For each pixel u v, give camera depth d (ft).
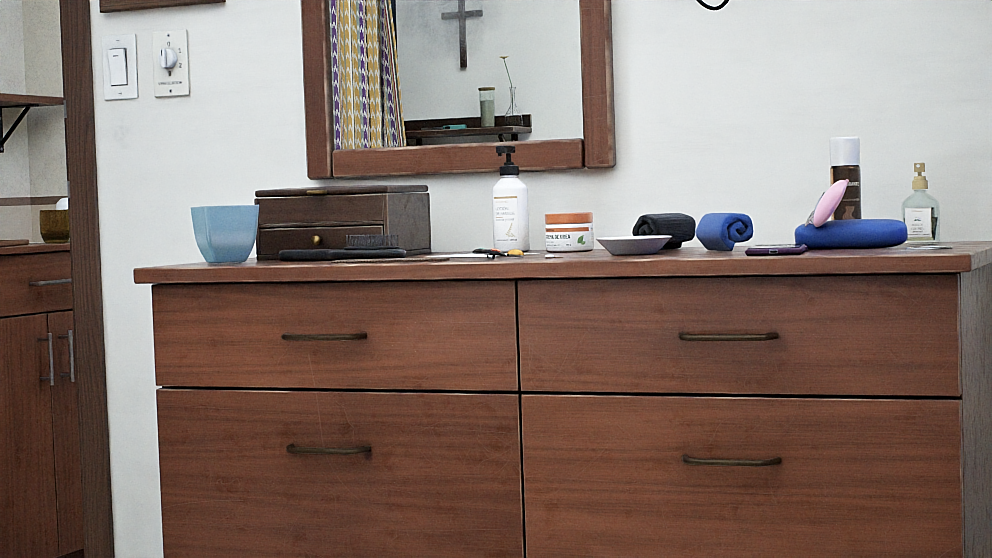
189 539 8.552
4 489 13.351
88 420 10.470
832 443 7.290
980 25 8.371
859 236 7.830
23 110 14.558
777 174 8.800
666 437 7.570
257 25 9.905
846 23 8.619
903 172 8.557
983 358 7.816
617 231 9.148
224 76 10.009
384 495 8.120
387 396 8.082
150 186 10.248
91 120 10.336
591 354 7.681
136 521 10.432
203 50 10.053
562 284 7.714
